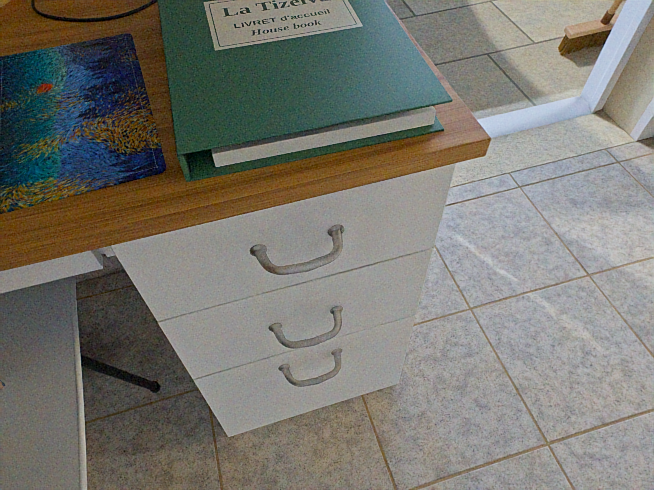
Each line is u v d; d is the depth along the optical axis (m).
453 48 1.933
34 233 0.429
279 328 0.711
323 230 0.574
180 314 0.621
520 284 1.258
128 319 1.226
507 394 1.085
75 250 0.440
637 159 1.523
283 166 0.473
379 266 0.674
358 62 0.512
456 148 0.485
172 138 0.502
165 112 0.529
